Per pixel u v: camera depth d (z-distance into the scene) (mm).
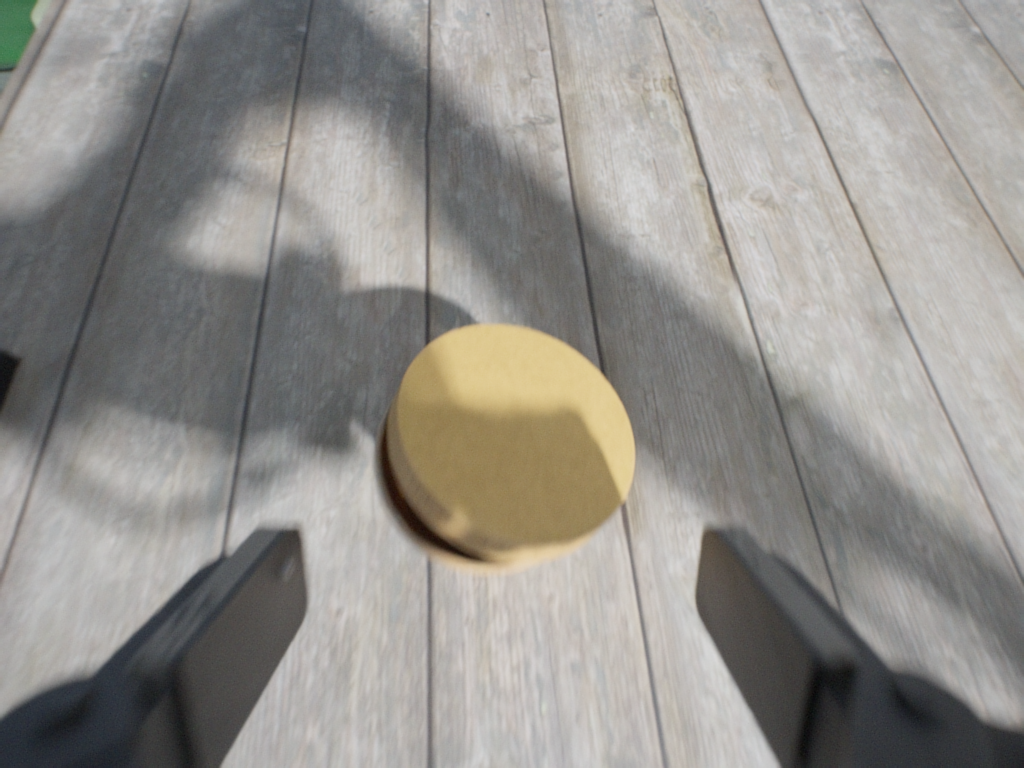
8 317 238
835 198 296
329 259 260
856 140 317
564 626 194
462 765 174
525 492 126
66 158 281
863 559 210
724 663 91
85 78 308
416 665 186
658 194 290
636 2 369
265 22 339
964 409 241
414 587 197
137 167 280
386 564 200
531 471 130
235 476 212
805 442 230
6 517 201
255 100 307
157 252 257
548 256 268
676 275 267
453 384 137
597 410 150
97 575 194
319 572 198
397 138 299
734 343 251
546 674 187
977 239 287
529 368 150
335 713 179
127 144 287
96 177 276
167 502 206
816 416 236
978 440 235
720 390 240
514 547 120
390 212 275
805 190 297
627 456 145
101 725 52
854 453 229
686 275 267
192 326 240
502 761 175
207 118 299
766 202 292
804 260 275
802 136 317
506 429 134
